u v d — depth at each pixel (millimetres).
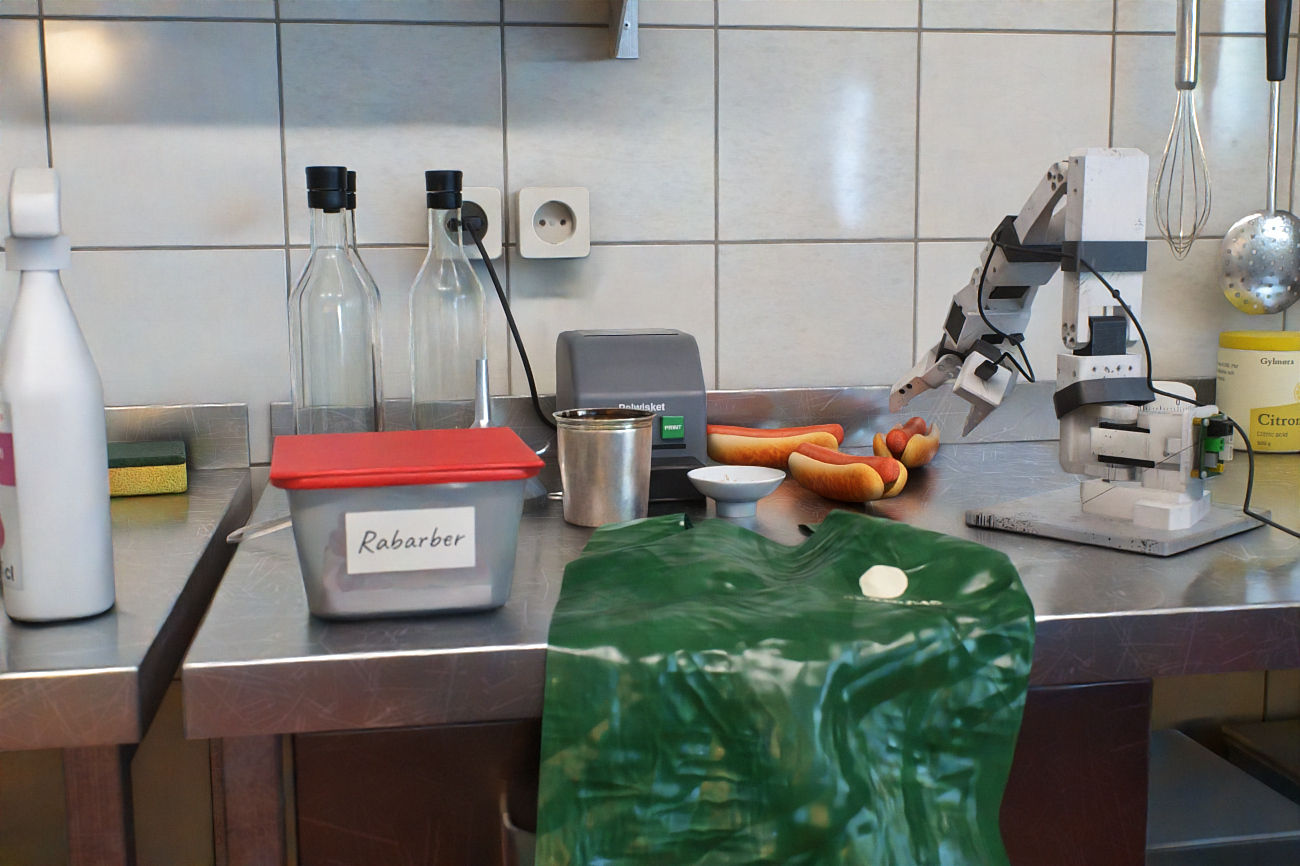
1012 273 1178
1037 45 1458
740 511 1122
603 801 787
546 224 1371
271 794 796
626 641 795
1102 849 892
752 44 1410
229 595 898
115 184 1329
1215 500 1176
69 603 838
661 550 915
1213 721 1595
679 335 1261
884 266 1462
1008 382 1253
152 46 1318
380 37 1351
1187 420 1014
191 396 1366
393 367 1394
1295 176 1524
